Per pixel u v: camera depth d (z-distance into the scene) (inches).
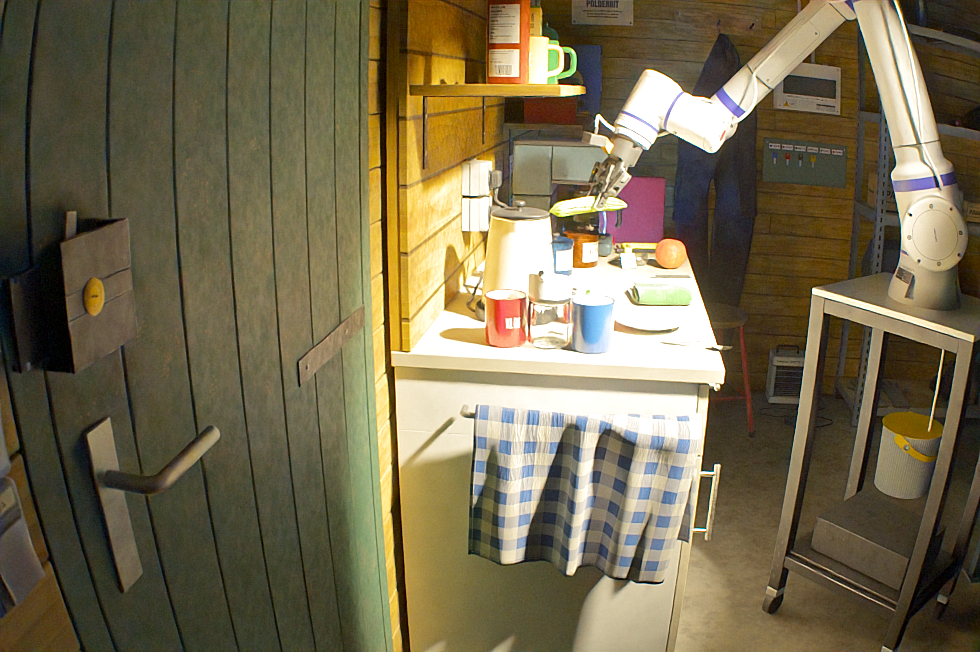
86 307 21.78
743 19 130.65
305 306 43.73
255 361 37.60
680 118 69.54
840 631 79.88
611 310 58.71
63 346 22.44
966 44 111.10
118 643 24.82
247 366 36.72
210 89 30.77
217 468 33.83
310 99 41.94
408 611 66.65
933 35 112.00
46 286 21.32
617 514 58.07
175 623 29.60
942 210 58.84
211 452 33.25
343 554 51.63
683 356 59.00
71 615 22.01
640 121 70.70
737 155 131.71
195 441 27.40
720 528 103.36
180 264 29.97
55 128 20.73
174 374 29.92
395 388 63.13
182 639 29.91
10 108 18.06
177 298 29.88
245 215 35.50
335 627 49.94
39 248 20.77
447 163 67.83
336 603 50.20
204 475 32.63
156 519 28.45
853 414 133.37
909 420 111.03
